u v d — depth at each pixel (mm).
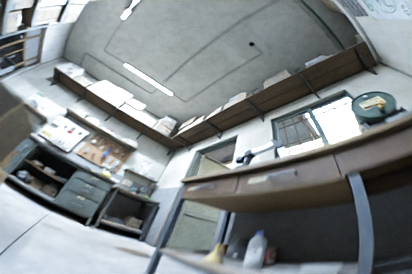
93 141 2331
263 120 1983
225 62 2247
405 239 210
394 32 427
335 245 483
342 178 395
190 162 2556
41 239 385
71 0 843
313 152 524
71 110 2145
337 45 1472
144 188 2565
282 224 831
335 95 1376
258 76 2336
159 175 2951
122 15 1658
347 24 1141
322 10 1109
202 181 939
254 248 496
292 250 622
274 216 925
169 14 1641
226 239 993
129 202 2279
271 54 1957
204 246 1746
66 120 2106
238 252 648
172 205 1932
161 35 1982
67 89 2385
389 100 511
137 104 3007
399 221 317
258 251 478
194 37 1955
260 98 1919
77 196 1402
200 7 1497
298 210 841
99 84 2552
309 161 537
